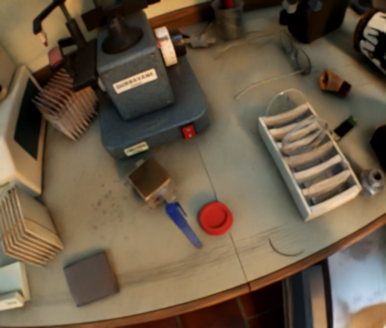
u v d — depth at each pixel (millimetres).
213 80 457
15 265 318
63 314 288
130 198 366
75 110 411
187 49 518
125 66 298
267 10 568
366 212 300
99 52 309
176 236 329
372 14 340
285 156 355
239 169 362
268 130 353
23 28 418
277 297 947
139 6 319
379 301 294
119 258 323
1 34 397
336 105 392
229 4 463
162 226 338
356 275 326
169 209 203
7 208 288
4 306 270
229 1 457
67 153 429
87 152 421
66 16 275
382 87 399
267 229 315
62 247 333
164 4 513
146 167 349
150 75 321
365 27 357
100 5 326
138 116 376
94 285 299
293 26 460
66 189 391
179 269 307
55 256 335
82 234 348
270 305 935
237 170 362
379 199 304
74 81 286
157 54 300
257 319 914
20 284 301
